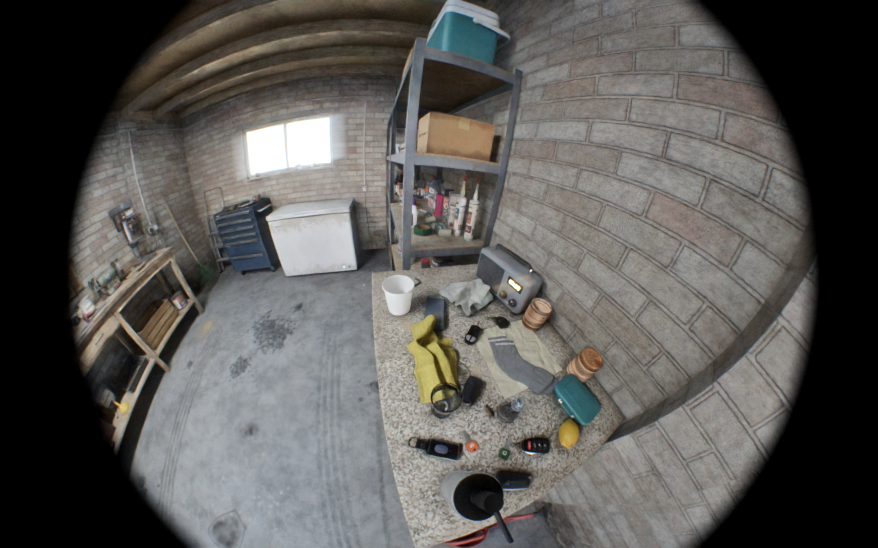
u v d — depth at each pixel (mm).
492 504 100
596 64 231
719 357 102
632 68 155
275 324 1382
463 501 129
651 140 206
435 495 198
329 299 1785
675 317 216
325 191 2091
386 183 2227
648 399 241
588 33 185
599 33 160
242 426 604
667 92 118
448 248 885
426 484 215
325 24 497
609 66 203
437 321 547
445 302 645
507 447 277
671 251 225
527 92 503
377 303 604
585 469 281
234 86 765
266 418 728
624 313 344
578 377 382
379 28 651
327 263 2044
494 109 714
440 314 571
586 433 278
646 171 244
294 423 779
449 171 1348
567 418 319
